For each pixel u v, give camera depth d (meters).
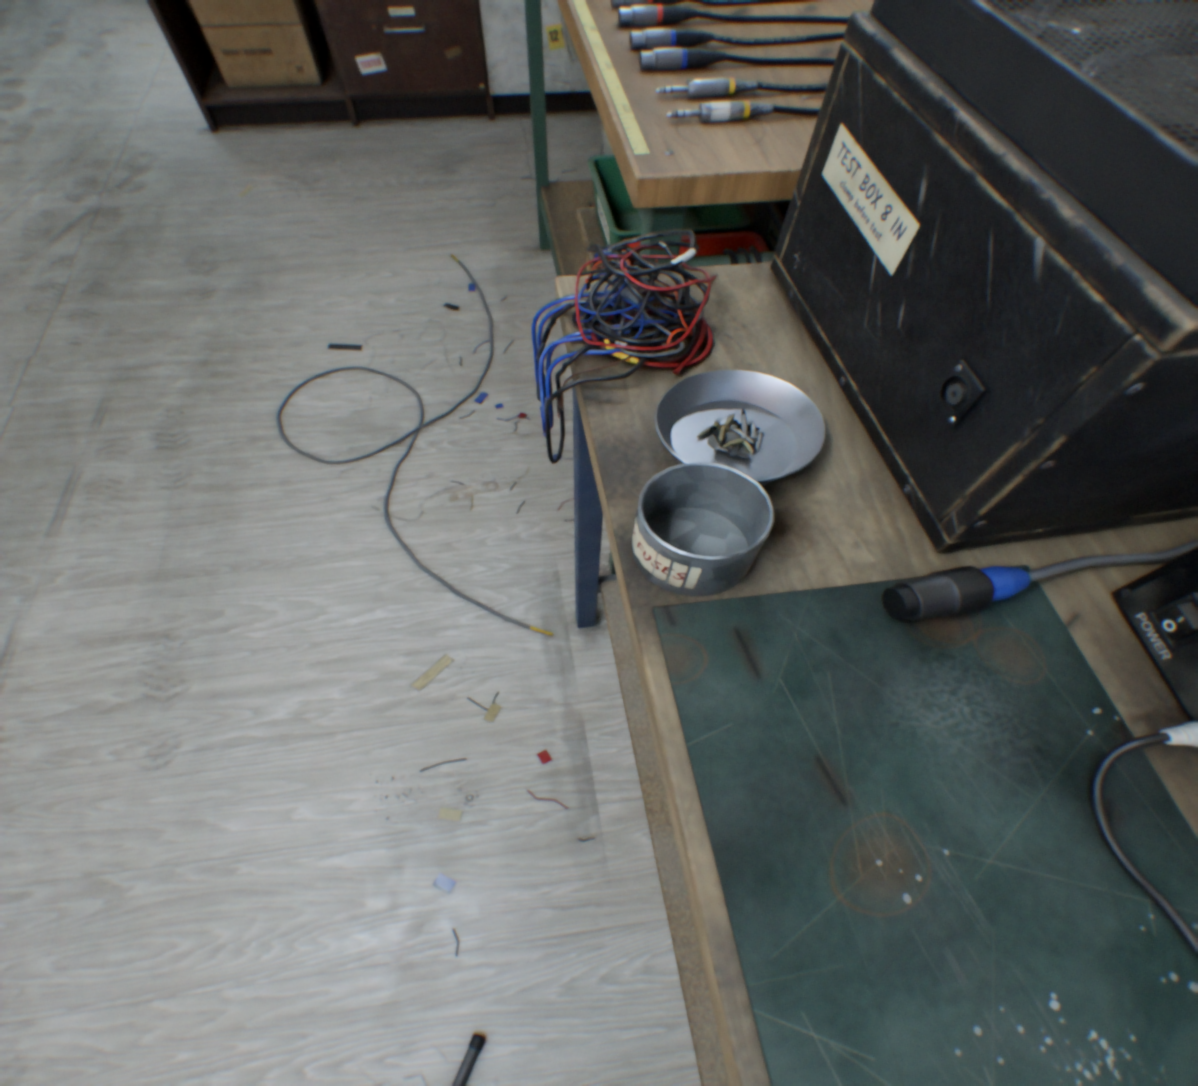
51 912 0.955
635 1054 0.879
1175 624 0.332
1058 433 0.291
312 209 1.958
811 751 0.327
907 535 0.403
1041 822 0.311
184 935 0.942
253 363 1.592
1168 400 0.273
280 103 2.177
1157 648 0.350
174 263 1.801
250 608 1.230
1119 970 0.279
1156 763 0.330
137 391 1.532
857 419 0.456
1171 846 0.306
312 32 2.149
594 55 0.658
